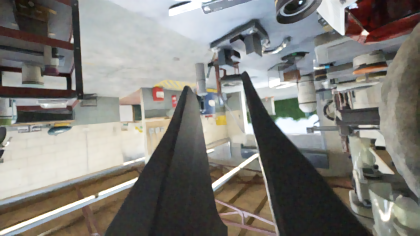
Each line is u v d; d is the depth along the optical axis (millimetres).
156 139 4213
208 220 79
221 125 6784
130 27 1527
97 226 3054
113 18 1375
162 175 51
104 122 4660
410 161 54
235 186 5724
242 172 6643
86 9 1239
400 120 56
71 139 4030
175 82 3927
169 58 2384
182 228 55
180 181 58
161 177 51
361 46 359
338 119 382
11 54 966
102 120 4625
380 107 74
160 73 3071
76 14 992
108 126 4730
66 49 937
